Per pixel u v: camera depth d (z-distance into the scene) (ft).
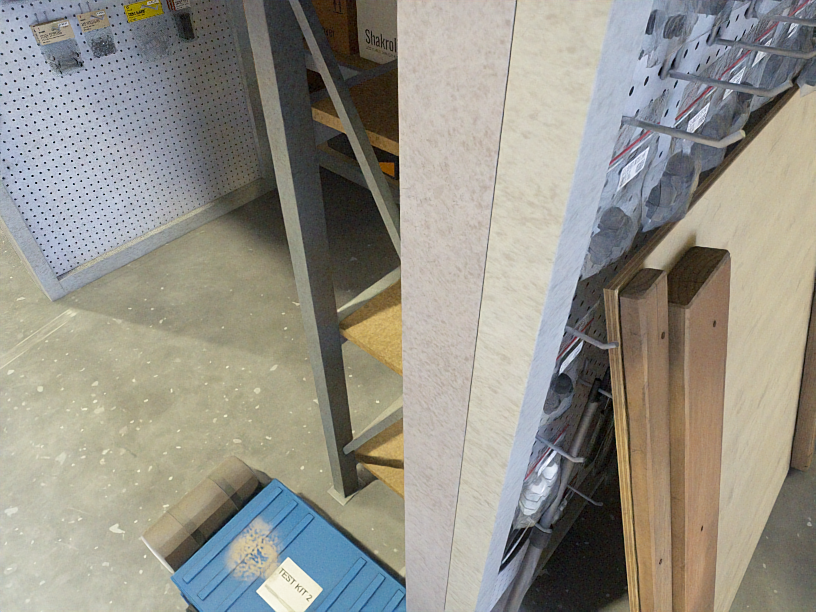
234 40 6.663
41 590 4.063
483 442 1.688
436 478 2.052
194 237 7.246
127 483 4.687
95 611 3.958
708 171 2.478
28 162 5.603
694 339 1.685
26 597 4.029
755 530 4.069
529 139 1.015
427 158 1.217
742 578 4.072
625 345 1.594
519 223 1.136
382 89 2.557
